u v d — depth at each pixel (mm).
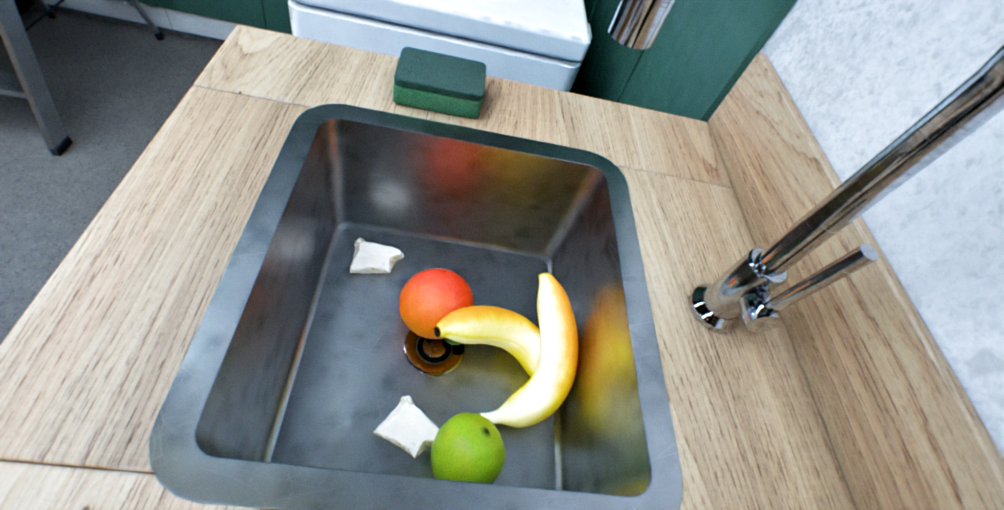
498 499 289
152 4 1812
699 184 517
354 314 514
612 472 367
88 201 1374
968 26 323
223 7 1813
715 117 580
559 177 511
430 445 442
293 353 467
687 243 458
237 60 486
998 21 305
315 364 473
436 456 401
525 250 610
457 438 395
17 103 1535
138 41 1830
